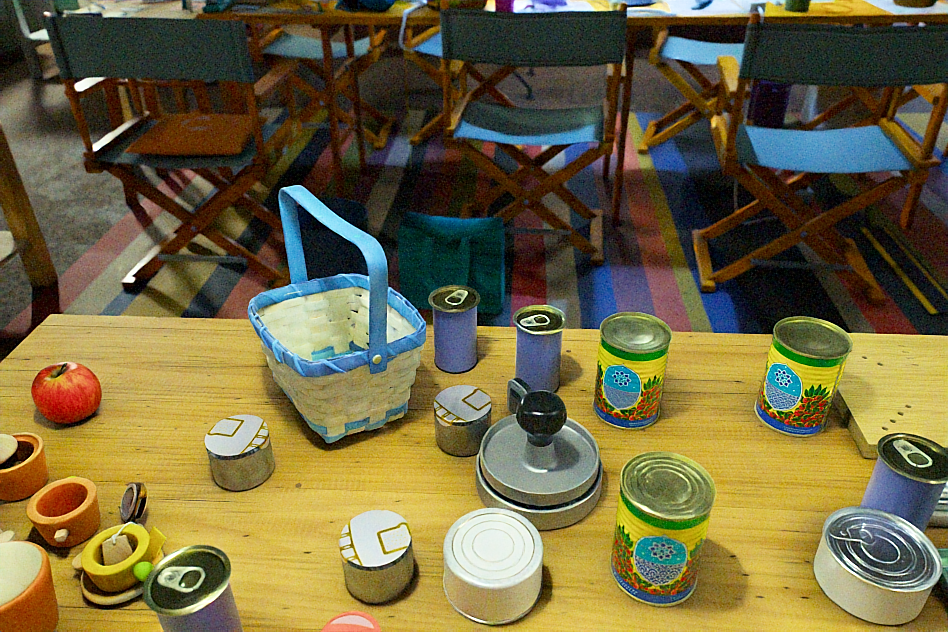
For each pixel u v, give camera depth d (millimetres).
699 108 3388
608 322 808
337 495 740
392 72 4788
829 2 2641
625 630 613
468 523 650
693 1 2699
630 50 2613
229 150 2313
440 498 735
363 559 614
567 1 2621
